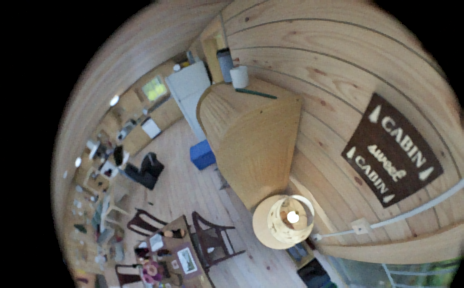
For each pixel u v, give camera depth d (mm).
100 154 1692
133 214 1896
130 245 1542
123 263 1287
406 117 135
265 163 736
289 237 626
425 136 98
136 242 1589
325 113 419
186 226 1002
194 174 2181
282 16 157
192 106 1651
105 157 1960
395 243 290
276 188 1198
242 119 402
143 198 2065
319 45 204
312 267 1239
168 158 2497
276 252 1511
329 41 165
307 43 227
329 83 305
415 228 191
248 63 580
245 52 506
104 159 1860
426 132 90
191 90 1408
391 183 261
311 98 428
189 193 2009
